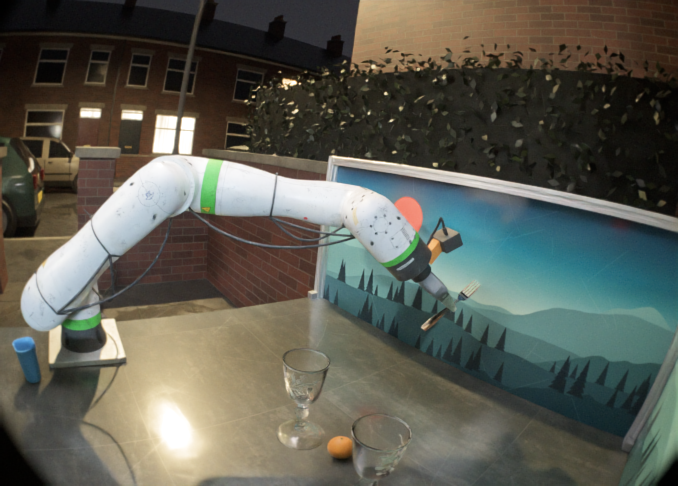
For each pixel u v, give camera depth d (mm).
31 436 384
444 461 614
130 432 539
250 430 656
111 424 538
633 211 626
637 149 1105
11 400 439
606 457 541
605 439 608
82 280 557
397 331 1197
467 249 1002
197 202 750
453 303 830
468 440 682
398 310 1194
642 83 1021
